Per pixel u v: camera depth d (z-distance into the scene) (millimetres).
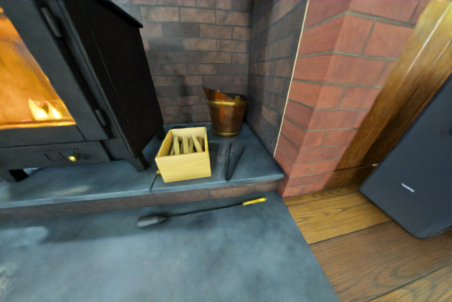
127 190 472
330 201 596
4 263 356
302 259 398
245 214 538
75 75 307
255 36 759
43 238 424
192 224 497
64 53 282
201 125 1014
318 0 315
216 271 373
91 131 382
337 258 401
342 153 511
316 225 499
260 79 752
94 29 325
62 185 479
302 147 450
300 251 418
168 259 395
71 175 530
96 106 368
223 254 412
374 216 525
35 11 232
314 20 335
